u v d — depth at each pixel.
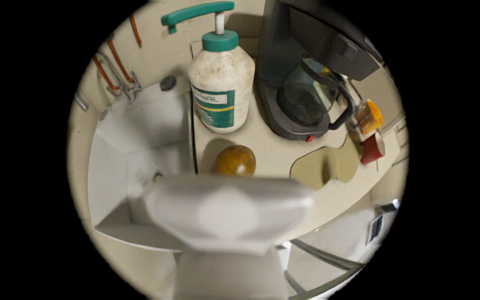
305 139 0.298
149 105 0.408
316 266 0.826
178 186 0.057
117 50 0.205
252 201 0.053
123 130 0.465
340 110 0.363
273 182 0.062
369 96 0.349
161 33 0.249
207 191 0.055
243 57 0.163
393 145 0.345
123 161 0.584
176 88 0.423
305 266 0.844
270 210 0.052
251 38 0.346
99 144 0.386
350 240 0.898
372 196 1.063
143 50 0.276
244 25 0.301
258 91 0.359
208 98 0.195
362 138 0.330
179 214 0.053
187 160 0.649
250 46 0.380
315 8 0.055
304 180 0.272
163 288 0.420
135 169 0.612
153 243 0.270
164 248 0.245
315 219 0.242
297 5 0.076
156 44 0.281
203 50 0.149
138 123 0.468
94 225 0.213
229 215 0.052
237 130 0.311
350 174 0.278
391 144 0.345
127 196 0.547
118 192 0.479
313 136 0.277
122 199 0.496
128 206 0.527
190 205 0.051
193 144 0.369
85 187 0.250
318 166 0.284
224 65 0.154
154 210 0.052
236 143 0.299
